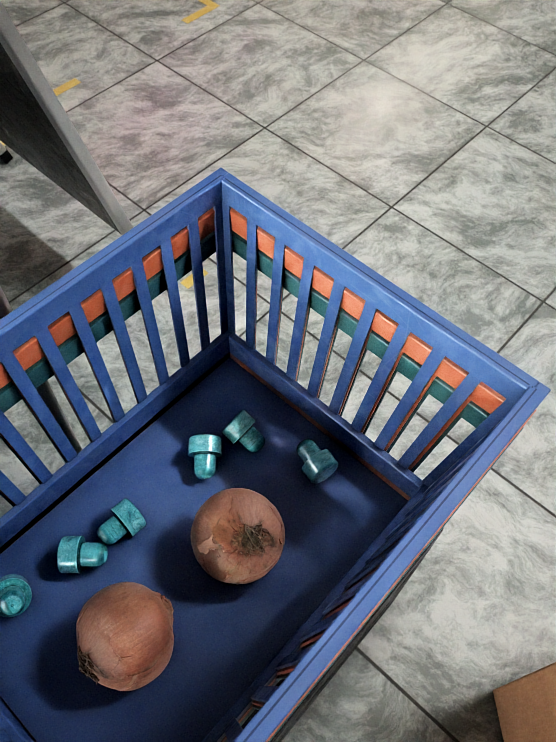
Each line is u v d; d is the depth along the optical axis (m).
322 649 0.346
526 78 1.528
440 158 1.375
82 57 1.526
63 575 0.556
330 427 0.615
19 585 0.527
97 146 1.367
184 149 1.369
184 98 1.457
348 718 0.824
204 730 0.498
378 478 0.609
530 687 0.726
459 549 0.940
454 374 0.477
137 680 0.469
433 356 0.480
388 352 0.510
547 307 1.175
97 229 1.245
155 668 0.473
